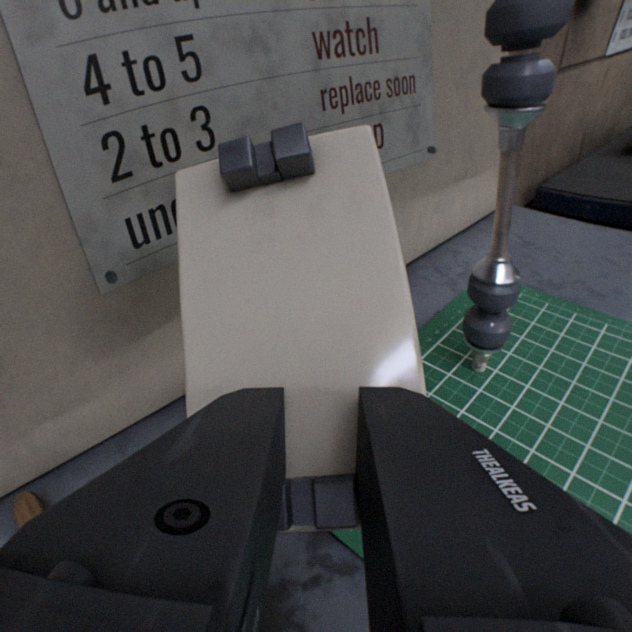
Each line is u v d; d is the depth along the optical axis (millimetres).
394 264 110
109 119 203
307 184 123
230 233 129
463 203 425
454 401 251
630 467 181
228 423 86
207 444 78
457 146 379
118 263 241
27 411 246
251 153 118
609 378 229
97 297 244
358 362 109
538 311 301
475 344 246
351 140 121
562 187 514
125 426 294
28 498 233
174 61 207
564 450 199
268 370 117
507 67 154
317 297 116
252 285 123
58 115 188
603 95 615
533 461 200
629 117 744
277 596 181
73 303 237
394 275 110
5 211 195
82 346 251
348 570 184
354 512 92
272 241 124
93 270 234
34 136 188
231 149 120
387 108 305
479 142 400
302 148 113
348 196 118
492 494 53
